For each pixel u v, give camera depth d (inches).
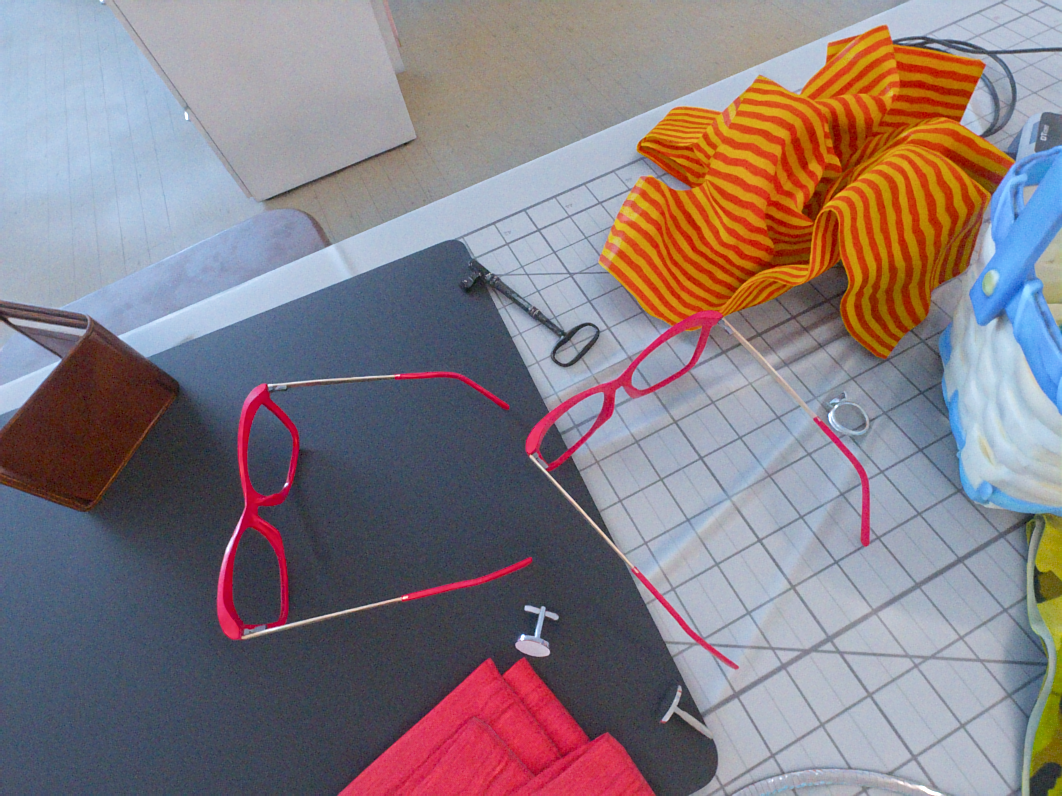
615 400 12.73
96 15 108.41
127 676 10.81
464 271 15.04
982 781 8.72
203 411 13.71
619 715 9.59
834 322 13.12
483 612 10.67
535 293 14.54
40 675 11.00
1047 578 9.85
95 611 11.52
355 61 65.96
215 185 77.99
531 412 12.69
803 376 12.52
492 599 10.77
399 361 13.81
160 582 11.67
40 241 76.15
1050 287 11.09
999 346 8.74
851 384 12.29
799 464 11.53
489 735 9.19
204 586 11.53
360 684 10.28
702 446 11.96
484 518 11.58
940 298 13.13
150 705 10.50
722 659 9.39
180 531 12.20
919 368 12.31
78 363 11.60
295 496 12.31
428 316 14.41
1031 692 9.21
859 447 11.57
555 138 74.89
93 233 75.74
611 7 89.42
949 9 18.63
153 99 90.95
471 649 10.37
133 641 11.13
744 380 12.63
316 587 11.26
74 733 10.41
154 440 13.45
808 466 11.49
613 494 11.65
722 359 12.96
